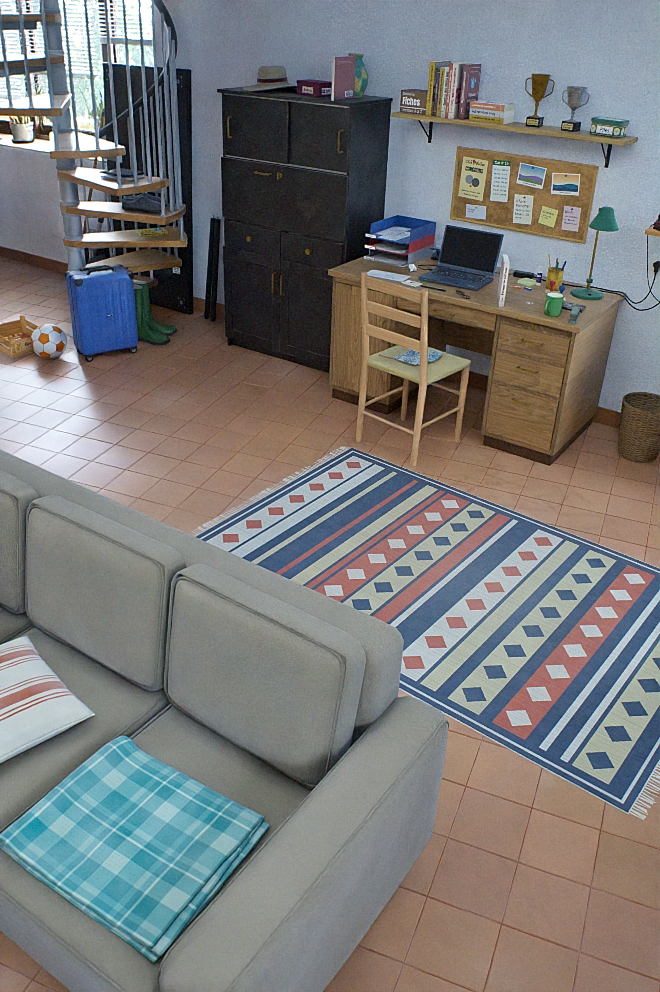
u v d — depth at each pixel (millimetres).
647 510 3944
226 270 5283
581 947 2097
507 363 4159
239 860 1782
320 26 4710
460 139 4529
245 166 4874
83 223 6477
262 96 4604
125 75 5582
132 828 1830
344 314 4590
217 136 5427
